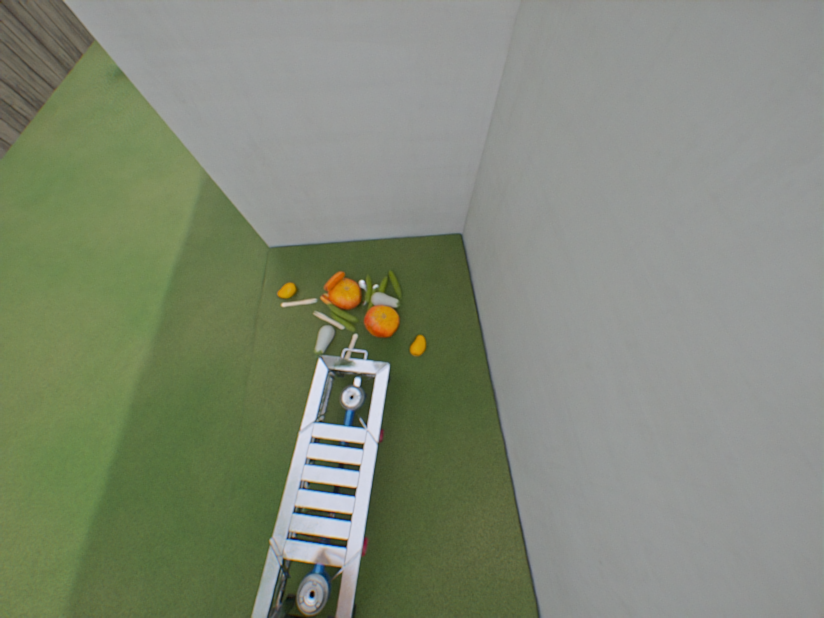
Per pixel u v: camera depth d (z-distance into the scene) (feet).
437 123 3.496
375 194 4.473
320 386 3.451
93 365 4.458
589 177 1.819
